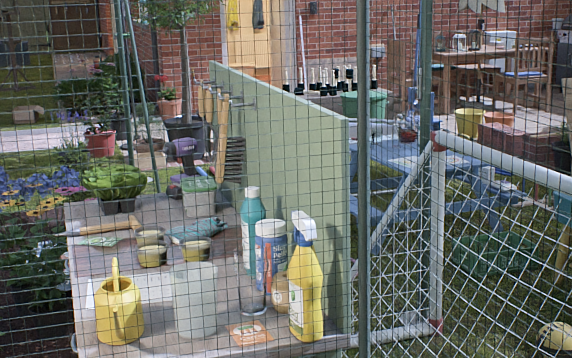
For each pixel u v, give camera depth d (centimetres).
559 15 1106.3
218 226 251.7
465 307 388.8
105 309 171.8
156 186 594.3
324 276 184.5
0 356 355.0
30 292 385.8
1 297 422.2
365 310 154.3
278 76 1065.0
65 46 1960.8
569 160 640.5
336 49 1016.8
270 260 195.6
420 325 358.8
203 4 730.9
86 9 1950.5
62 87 1056.3
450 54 905.7
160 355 168.2
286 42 1009.0
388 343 354.7
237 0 1331.9
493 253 427.1
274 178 218.9
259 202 207.8
